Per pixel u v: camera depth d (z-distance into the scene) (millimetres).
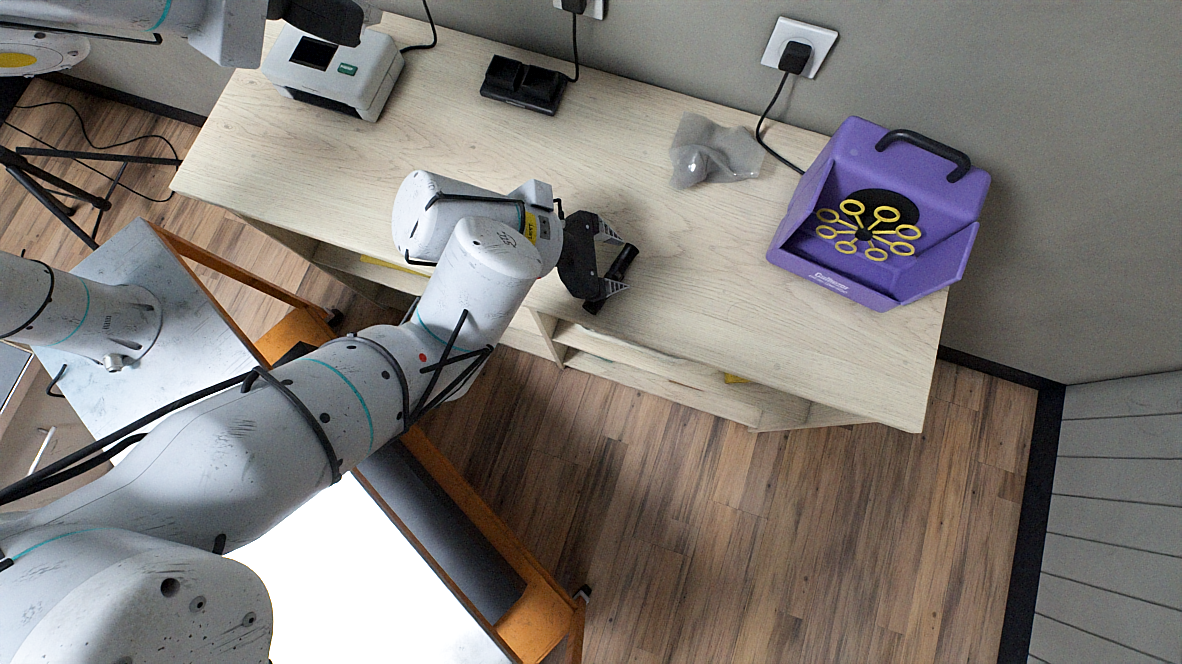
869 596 1493
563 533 1538
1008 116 717
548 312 809
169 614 211
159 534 290
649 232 831
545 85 873
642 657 1461
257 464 320
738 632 1474
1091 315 1125
